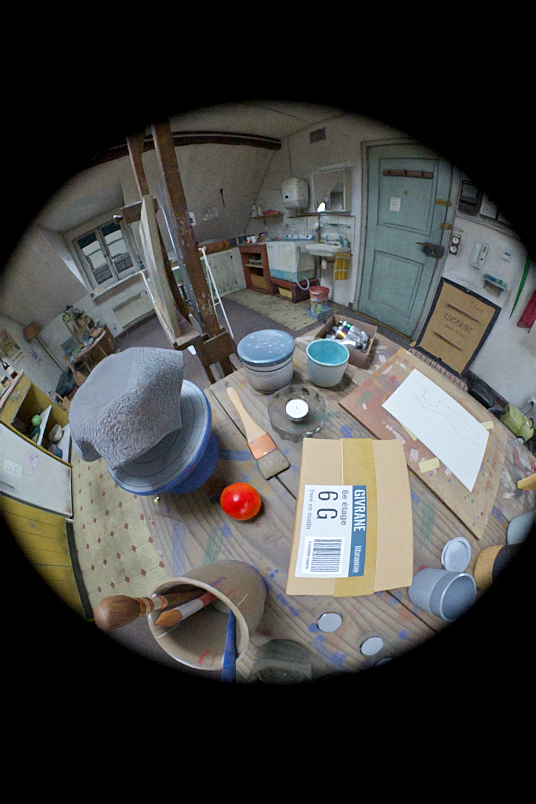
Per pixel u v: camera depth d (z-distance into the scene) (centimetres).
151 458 19.8
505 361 77.5
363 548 13.6
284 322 201.2
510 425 69.3
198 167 102.9
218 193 158.1
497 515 12.4
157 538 20.6
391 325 180.1
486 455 19.7
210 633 8.1
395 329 178.9
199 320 67.8
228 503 20.7
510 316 58.1
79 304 172.8
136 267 209.2
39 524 38.7
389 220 103.9
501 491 14.6
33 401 88.3
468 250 64.6
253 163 123.8
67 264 108.6
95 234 129.9
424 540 15.8
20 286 66.6
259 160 120.9
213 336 48.6
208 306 42.2
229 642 5.6
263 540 20.8
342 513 16.7
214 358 51.8
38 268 74.9
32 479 51.3
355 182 95.1
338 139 62.9
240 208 206.4
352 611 11.7
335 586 11.3
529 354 53.2
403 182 65.4
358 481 18.8
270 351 32.9
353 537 14.6
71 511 72.0
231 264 259.7
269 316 214.8
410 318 153.9
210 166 108.1
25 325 106.3
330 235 166.0
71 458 107.8
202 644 6.0
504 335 70.8
